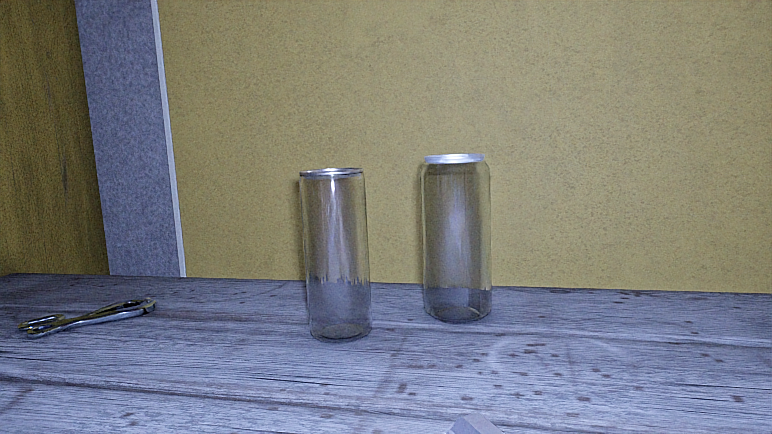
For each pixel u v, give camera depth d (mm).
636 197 707
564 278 747
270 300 577
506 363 394
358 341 450
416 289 594
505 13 711
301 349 438
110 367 420
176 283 666
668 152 689
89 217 900
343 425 320
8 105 759
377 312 522
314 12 776
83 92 890
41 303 606
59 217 841
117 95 882
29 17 793
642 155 697
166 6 833
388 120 774
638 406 327
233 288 631
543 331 458
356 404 349
